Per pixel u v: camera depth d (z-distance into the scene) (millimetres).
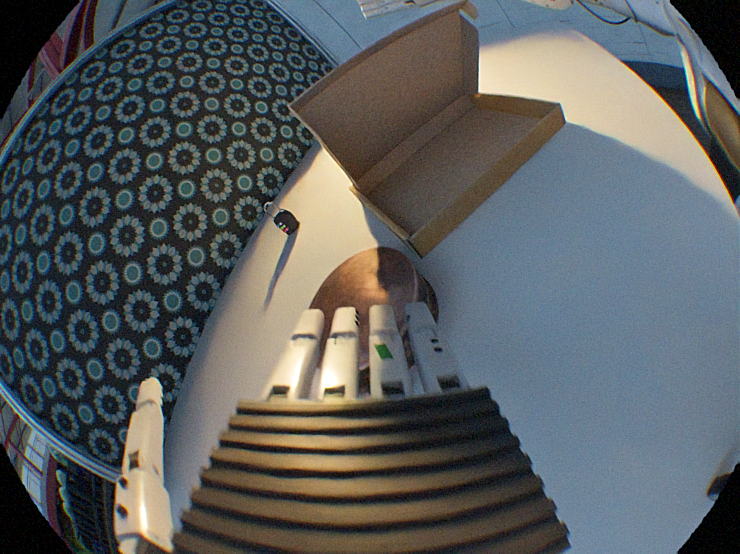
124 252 383
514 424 134
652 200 129
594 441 98
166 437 398
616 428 92
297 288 352
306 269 364
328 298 229
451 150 314
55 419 186
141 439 66
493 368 162
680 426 59
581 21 809
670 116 122
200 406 361
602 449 92
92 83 229
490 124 298
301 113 208
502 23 1169
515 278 184
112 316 357
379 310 158
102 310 339
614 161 166
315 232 407
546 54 326
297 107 196
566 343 139
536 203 203
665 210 118
